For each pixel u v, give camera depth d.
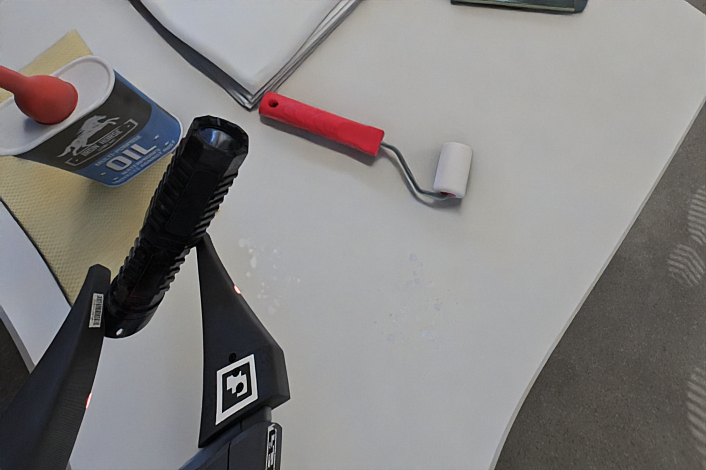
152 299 0.286
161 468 0.428
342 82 0.592
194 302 0.475
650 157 0.563
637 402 1.045
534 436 1.010
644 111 0.590
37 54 0.591
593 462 1.004
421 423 0.438
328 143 0.557
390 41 0.620
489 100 0.588
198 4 0.607
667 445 1.026
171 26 0.591
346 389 0.447
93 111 0.403
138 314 0.284
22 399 0.253
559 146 0.566
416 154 0.555
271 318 0.472
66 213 0.507
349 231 0.515
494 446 0.434
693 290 1.145
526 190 0.541
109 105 0.413
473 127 0.572
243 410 0.233
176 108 0.568
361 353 0.462
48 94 0.373
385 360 0.460
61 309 0.471
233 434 0.236
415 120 0.573
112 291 0.286
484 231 0.520
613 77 0.609
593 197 0.540
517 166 0.553
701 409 1.053
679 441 1.031
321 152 0.552
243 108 0.572
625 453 1.014
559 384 1.048
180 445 0.431
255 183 0.533
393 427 0.436
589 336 1.093
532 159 0.558
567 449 1.007
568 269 0.504
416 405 0.444
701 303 1.133
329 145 0.556
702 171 1.282
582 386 1.049
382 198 0.532
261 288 0.485
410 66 0.605
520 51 0.621
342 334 0.469
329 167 0.545
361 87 0.590
